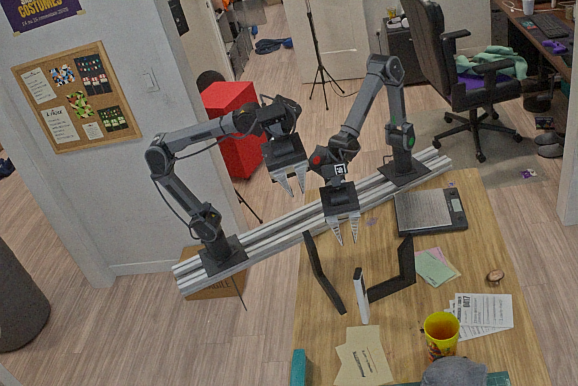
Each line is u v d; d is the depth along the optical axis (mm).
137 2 1937
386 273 1353
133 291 2871
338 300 1280
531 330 1092
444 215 1437
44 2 1948
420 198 1525
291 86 4702
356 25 4169
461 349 1104
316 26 4271
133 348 2508
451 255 1347
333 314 1282
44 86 2200
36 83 2192
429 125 3588
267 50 5615
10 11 1978
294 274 2691
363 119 1346
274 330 2409
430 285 1281
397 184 1585
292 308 2498
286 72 5017
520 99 3601
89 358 2511
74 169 2521
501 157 3086
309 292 1364
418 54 3085
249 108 1176
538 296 2180
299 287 1388
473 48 4325
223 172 2530
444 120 3598
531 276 2283
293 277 2674
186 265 1512
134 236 2798
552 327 2029
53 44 2075
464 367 942
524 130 3265
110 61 2115
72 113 2287
